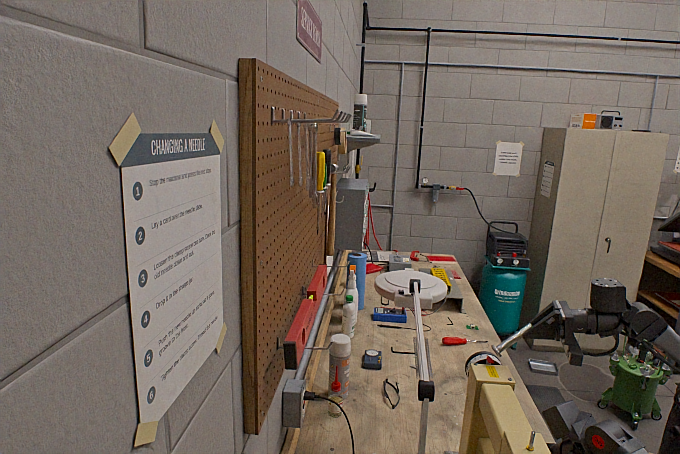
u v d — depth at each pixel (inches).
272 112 27.37
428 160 147.56
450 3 135.72
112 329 13.50
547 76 138.12
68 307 11.34
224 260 23.55
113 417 13.74
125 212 13.68
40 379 10.48
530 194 147.20
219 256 22.43
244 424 28.91
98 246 12.51
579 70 136.11
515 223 146.13
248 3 24.69
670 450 66.86
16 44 9.10
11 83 9.06
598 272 132.91
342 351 53.05
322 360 63.87
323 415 51.68
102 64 12.12
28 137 9.65
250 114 24.14
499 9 134.86
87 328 12.31
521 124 142.25
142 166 14.52
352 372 61.08
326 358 64.47
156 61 15.11
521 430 32.78
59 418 11.21
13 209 9.36
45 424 10.70
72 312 11.51
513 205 148.53
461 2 135.35
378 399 55.20
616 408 112.23
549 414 35.96
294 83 33.94
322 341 66.48
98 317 12.80
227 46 21.86
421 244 154.49
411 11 137.22
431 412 53.01
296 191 37.63
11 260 9.38
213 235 21.42
